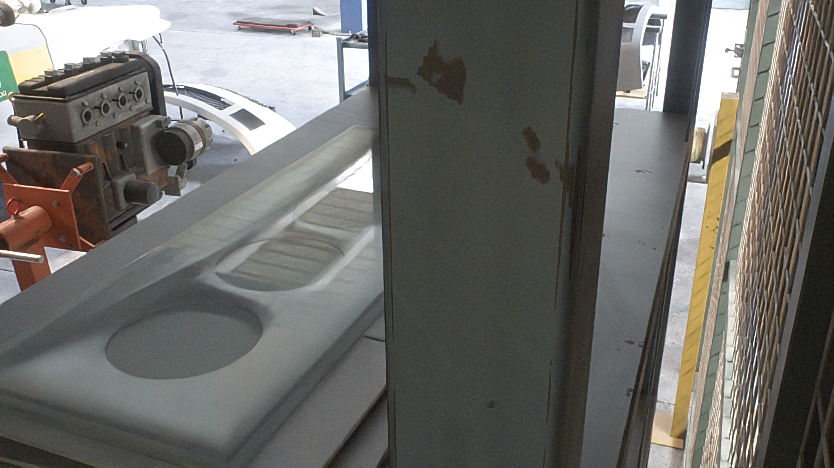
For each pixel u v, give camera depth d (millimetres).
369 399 373
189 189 5047
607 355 440
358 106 895
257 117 5339
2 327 473
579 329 146
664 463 2715
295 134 804
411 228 138
